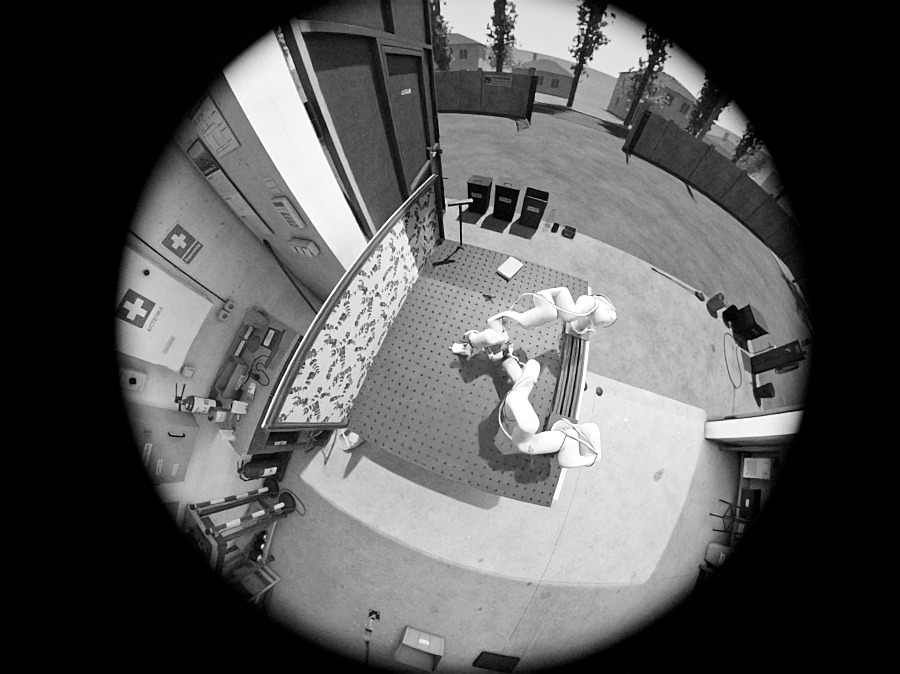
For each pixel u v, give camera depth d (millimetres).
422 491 1390
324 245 751
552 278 1409
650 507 1158
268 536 922
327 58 326
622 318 2073
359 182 816
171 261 454
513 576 1020
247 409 817
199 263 617
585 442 651
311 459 1444
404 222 1001
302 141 420
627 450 1453
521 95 5762
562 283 1390
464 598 925
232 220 732
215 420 688
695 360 1795
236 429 758
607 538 1094
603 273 2367
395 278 1124
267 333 1032
